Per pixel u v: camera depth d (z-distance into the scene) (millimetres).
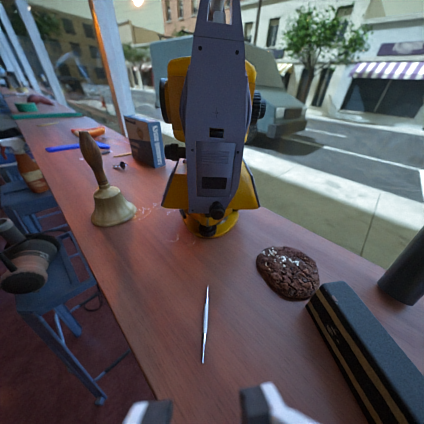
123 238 301
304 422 54
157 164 550
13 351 962
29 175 869
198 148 203
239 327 201
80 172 492
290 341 194
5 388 849
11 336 1016
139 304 214
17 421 772
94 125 971
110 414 807
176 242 302
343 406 156
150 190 439
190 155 207
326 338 191
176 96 214
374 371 141
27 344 991
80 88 10779
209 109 182
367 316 167
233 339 191
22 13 1437
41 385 866
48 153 590
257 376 168
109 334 1057
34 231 1186
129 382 896
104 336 1047
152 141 505
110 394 857
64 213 343
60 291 517
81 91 10877
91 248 278
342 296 182
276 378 168
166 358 174
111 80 769
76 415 797
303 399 157
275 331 201
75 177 466
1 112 2534
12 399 822
